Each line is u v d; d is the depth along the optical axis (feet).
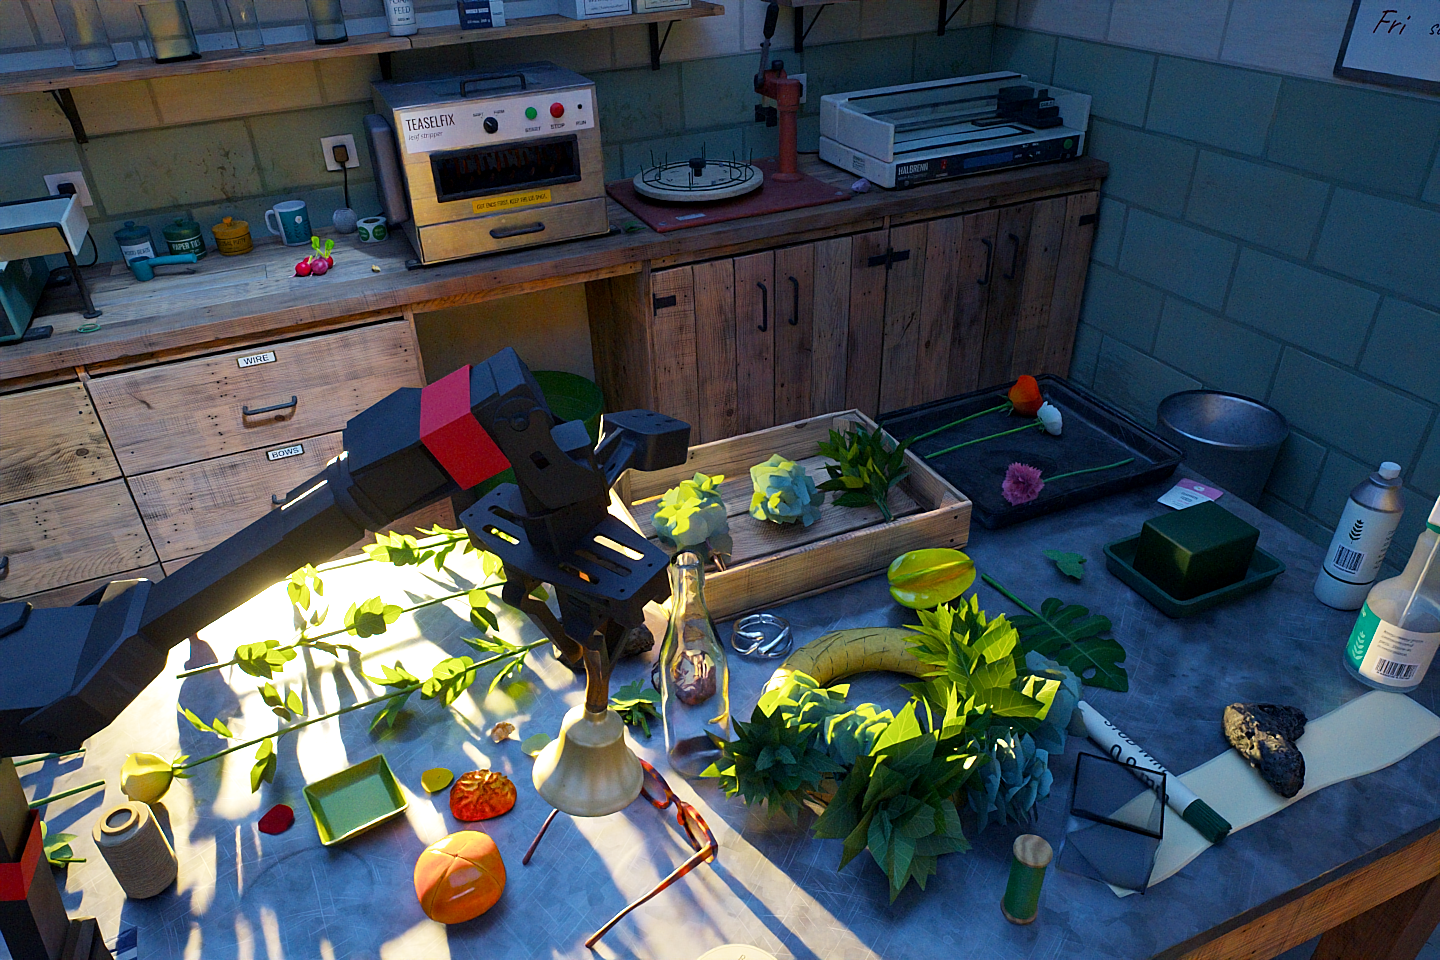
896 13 9.886
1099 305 9.961
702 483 4.295
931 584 3.892
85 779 3.423
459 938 2.841
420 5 8.277
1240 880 2.864
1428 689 3.456
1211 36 8.034
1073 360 10.517
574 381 9.823
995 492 4.633
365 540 8.328
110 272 8.076
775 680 3.468
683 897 2.919
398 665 3.847
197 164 8.241
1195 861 2.926
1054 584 4.059
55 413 6.905
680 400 8.815
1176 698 3.486
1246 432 8.527
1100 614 3.887
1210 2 7.966
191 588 1.749
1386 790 3.103
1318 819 3.026
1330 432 7.905
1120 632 3.793
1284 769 3.020
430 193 7.416
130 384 6.996
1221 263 8.485
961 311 9.514
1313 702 3.434
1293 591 3.941
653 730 3.492
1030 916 2.778
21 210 7.040
